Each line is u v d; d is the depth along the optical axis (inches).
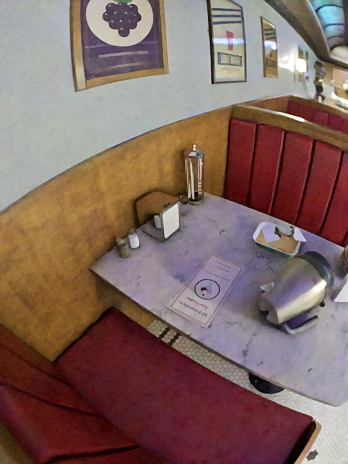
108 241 36.35
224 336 25.63
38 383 17.63
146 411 27.82
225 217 41.82
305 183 48.79
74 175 26.25
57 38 15.64
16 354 19.60
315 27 60.00
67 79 20.25
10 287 23.94
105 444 14.95
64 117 22.71
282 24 59.25
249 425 24.75
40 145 21.90
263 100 64.10
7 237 21.90
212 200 45.95
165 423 26.27
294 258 26.32
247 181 58.19
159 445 23.36
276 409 25.96
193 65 35.24
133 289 31.38
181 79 34.81
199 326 26.81
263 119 48.53
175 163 42.44
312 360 21.53
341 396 16.78
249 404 27.49
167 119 36.85
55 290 30.61
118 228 37.13
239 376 46.95
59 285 30.98
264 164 52.75
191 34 30.51
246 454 20.82
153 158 37.25
